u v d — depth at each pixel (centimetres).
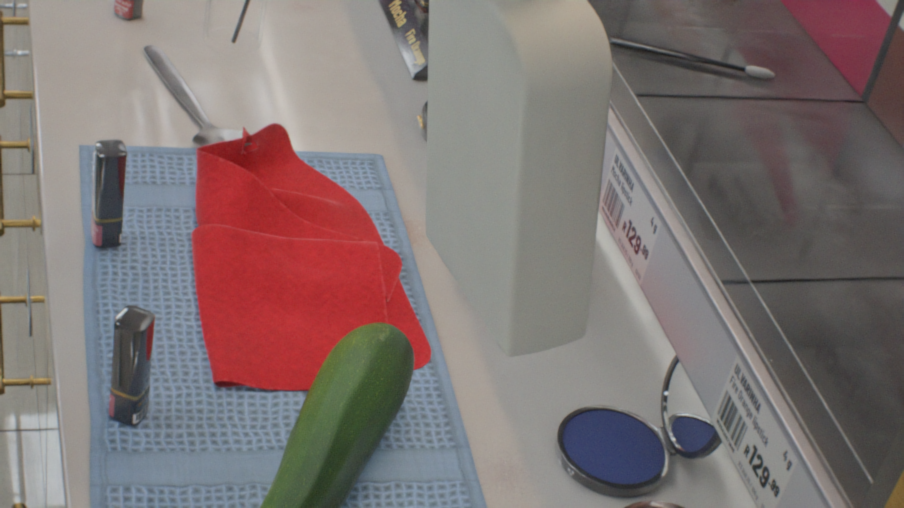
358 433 80.3
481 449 87.3
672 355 97.4
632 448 88.6
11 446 197.5
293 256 96.4
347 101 114.8
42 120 105.6
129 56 114.4
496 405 90.6
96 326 89.1
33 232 136.6
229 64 116.1
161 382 86.4
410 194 106.5
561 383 93.2
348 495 79.7
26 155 152.0
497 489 84.9
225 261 94.1
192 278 94.3
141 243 96.2
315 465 77.9
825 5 82.3
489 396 91.1
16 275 191.2
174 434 83.3
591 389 93.3
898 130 75.9
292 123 111.0
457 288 98.9
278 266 95.1
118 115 107.8
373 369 82.9
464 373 92.3
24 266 161.4
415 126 113.7
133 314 79.6
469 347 94.4
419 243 102.1
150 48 115.7
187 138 107.0
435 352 93.0
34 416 143.2
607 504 85.5
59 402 84.1
